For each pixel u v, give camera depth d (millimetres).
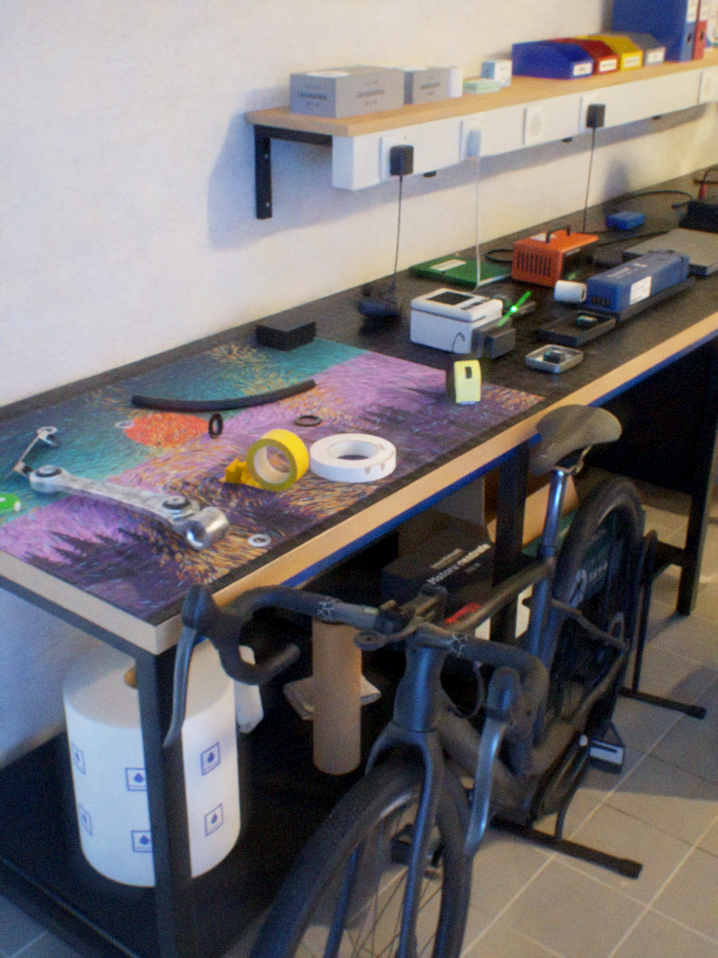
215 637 1463
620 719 2756
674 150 4012
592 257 2825
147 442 1941
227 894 1981
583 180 3567
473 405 2102
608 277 2586
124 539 1636
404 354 2350
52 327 2148
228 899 1971
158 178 2249
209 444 1935
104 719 1873
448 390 2142
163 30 2162
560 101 2811
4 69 1928
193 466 1857
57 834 2108
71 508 1721
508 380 2220
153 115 2198
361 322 2535
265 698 2482
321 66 2521
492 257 3039
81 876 2016
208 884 2002
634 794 2518
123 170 2178
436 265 2909
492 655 1392
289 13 2403
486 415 2059
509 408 2090
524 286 2798
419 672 1551
